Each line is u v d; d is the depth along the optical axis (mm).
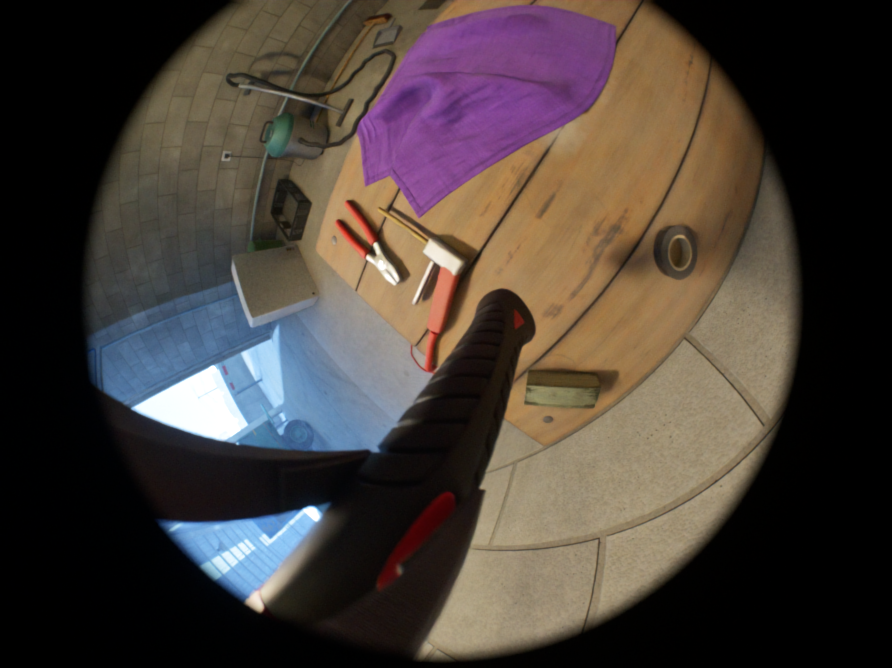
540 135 182
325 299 1747
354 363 1807
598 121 146
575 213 196
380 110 224
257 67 537
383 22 731
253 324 1240
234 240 1477
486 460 50
